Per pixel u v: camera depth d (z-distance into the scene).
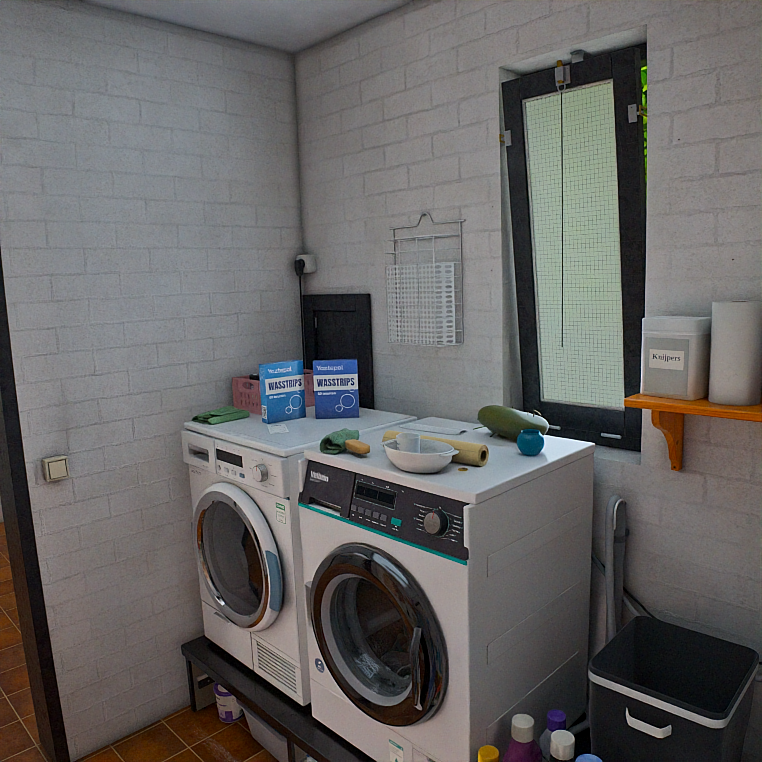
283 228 2.580
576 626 1.783
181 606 2.398
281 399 2.193
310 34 2.338
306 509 1.789
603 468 1.821
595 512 1.856
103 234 2.081
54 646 2.073
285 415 2.209
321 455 1.753
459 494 1.417
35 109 1.897
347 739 1.801
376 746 1.708
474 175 2.004
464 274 2.084
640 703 1.343
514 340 2.061
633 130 1.628
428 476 1.516
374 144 2.291
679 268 1.597
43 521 2.022
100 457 2.138
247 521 1.949
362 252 2.409
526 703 1.623
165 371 2.278
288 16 2.166
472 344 2.099
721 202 1.504
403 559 1.532
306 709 1.975
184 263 2.293
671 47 1.532
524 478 1.517
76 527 2.099
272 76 2.478
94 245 2.064
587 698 1.910
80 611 2.127
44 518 2.024
